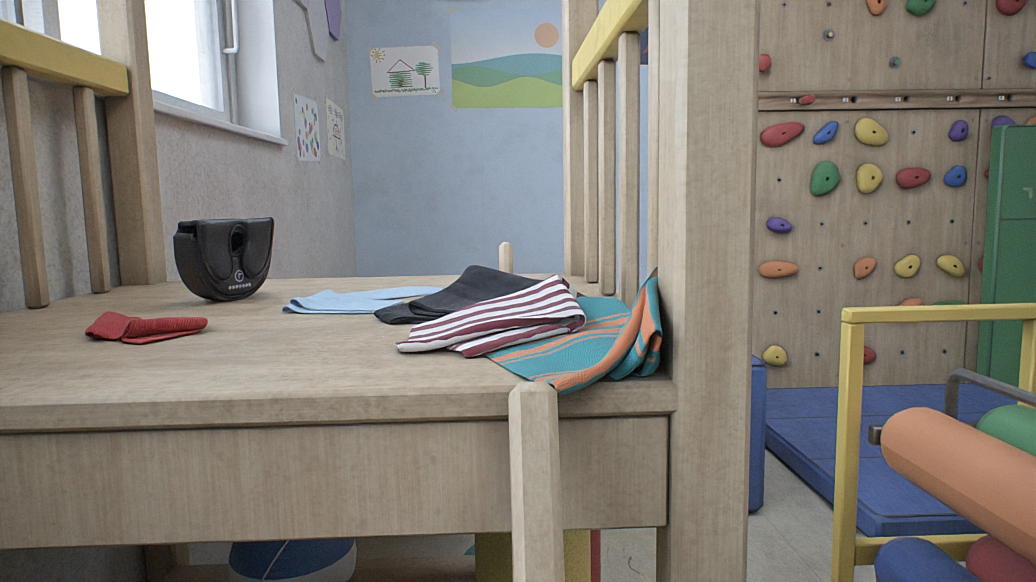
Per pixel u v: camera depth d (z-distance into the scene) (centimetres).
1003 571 132.4
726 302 45.1
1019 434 128.0
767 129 293.4
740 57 43.2
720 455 46.3
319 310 78.0
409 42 292.4
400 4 290.4
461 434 46.5
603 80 84.0
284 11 204.3
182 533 46.6
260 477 46.4
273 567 89.8
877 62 293.7
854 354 140.7
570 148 109.2
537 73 295.7
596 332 54.8
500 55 294.3
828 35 289.8
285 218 200.8
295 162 212.3
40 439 45.5
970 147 299.5
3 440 45.4
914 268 302.2
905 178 296.4
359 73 293.2
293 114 211.3
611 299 62.4
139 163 107.1
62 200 97.0
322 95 248.2
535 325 57.0
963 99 294.9
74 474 45.9
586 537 83.2
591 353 50.6
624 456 47.1
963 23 293.0
